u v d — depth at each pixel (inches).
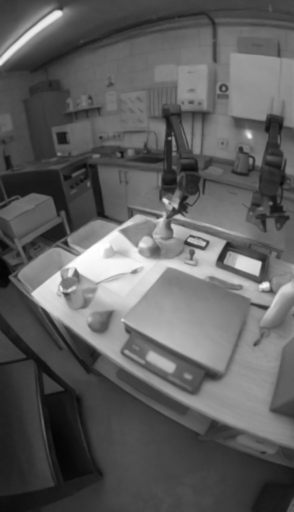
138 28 56.04
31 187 71.99
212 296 23.23
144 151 96.21
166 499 25.45
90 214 88.73
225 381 17.58
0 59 52.03
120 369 43.26
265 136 65.25
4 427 18.73
